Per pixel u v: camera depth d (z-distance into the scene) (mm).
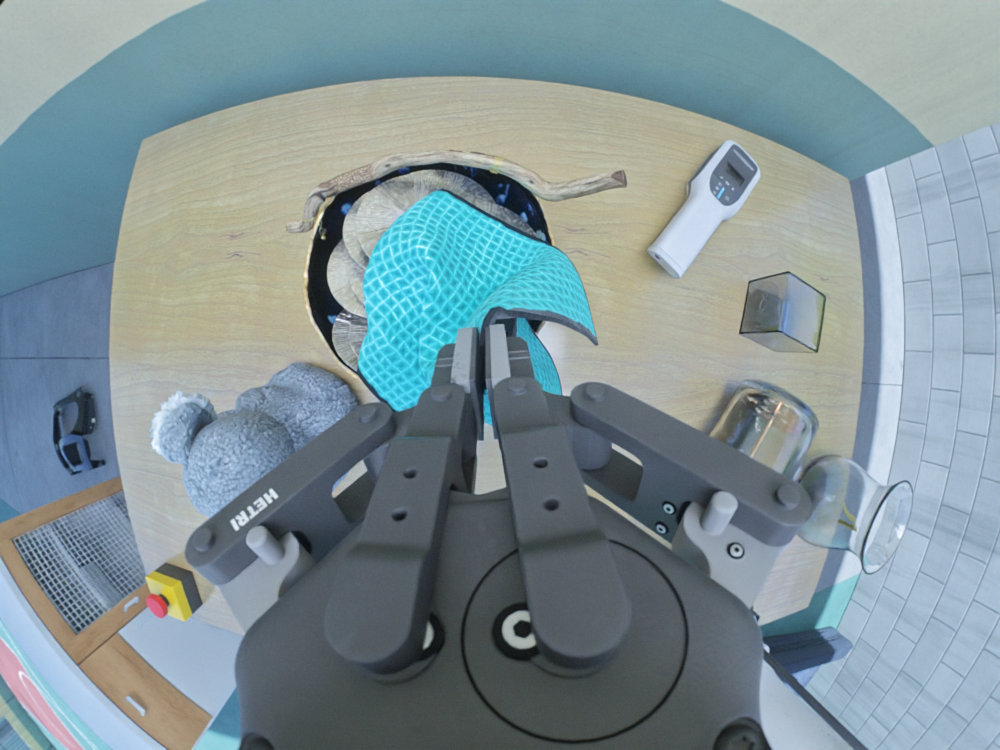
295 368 328
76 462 940
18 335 921
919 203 989
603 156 376
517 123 367
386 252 228
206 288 359
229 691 528
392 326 248
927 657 660
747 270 398
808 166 392
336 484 373
